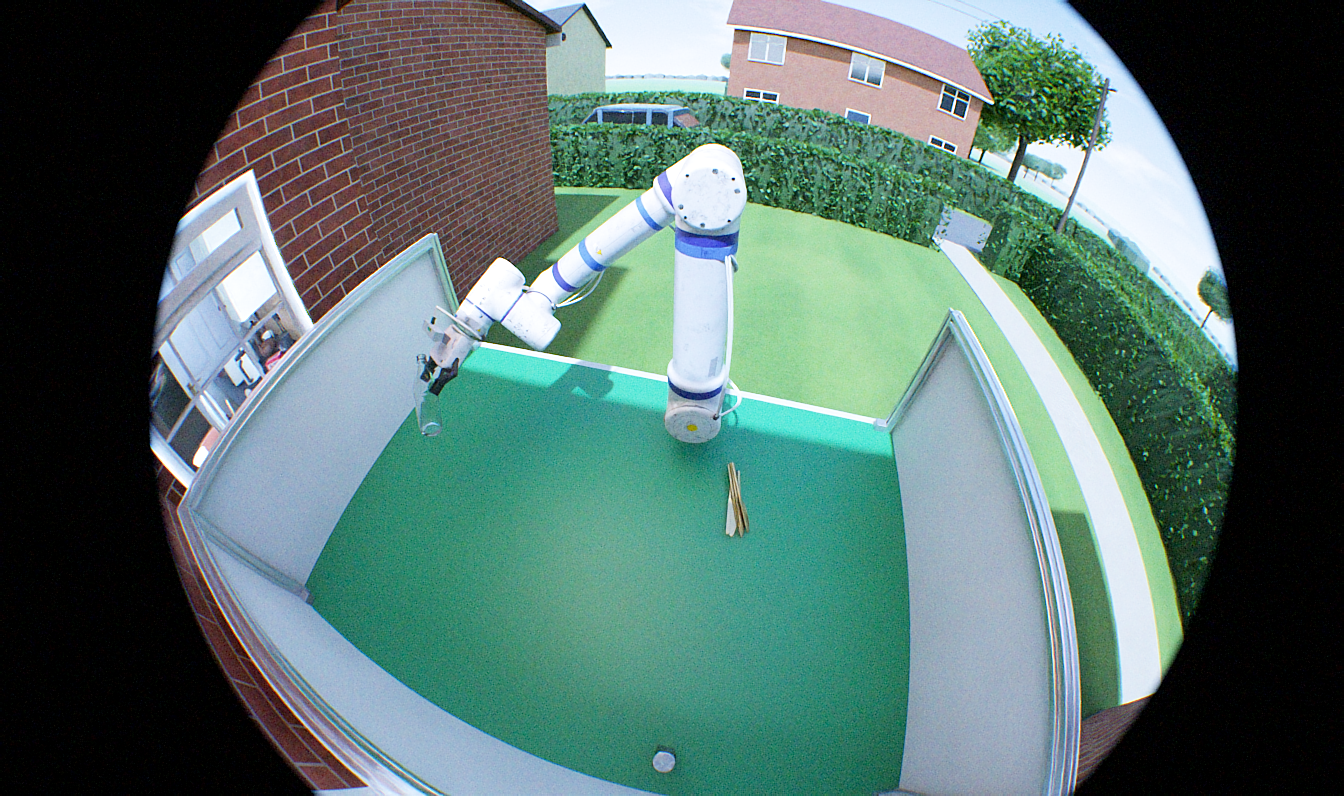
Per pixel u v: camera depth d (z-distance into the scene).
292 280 0.825
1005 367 3.267
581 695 0.695
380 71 1.248
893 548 1.009
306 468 0.737
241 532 0.460
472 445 1.163
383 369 1.051
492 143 2.763
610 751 0.604
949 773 0.397
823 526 1.062
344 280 1.093
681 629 0.839
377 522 0.907
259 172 0.496
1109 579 1.518
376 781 0.161
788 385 2.757
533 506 1.039
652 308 3.328
